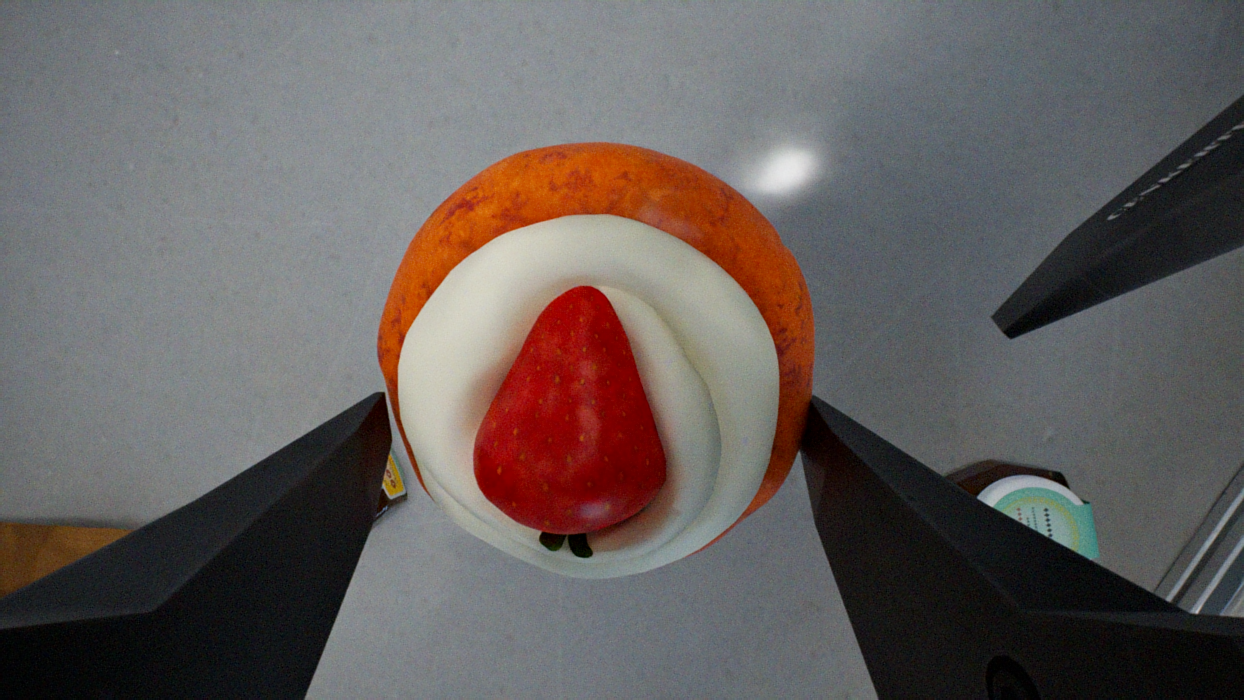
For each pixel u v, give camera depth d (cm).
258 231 43.4
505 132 42.1
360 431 11.1
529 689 41.3
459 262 11.2
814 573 39.9
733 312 10.0
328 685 42.5
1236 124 9.7
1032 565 8.0
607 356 9.7
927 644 8.9
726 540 40.4
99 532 41.8
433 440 10.6
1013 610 7.4
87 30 44.7
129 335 44.1
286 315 43.2
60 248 44.6
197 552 7.9
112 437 44.1
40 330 44.6
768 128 40.6
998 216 39.4
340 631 42.5
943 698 8.7
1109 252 9.1
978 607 7.9
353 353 42.7
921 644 9.1
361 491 11.2
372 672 42.2
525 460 9.4
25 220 44.9
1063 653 6.7
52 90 44.8
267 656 9.0
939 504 9.1
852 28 40.3
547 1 42.0
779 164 40.5
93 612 6.9
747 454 10.6
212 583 7.9
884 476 9.8
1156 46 38.8
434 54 42.6
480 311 9.8
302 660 9.9
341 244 42.9
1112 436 38.6
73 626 6.1
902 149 39.9
